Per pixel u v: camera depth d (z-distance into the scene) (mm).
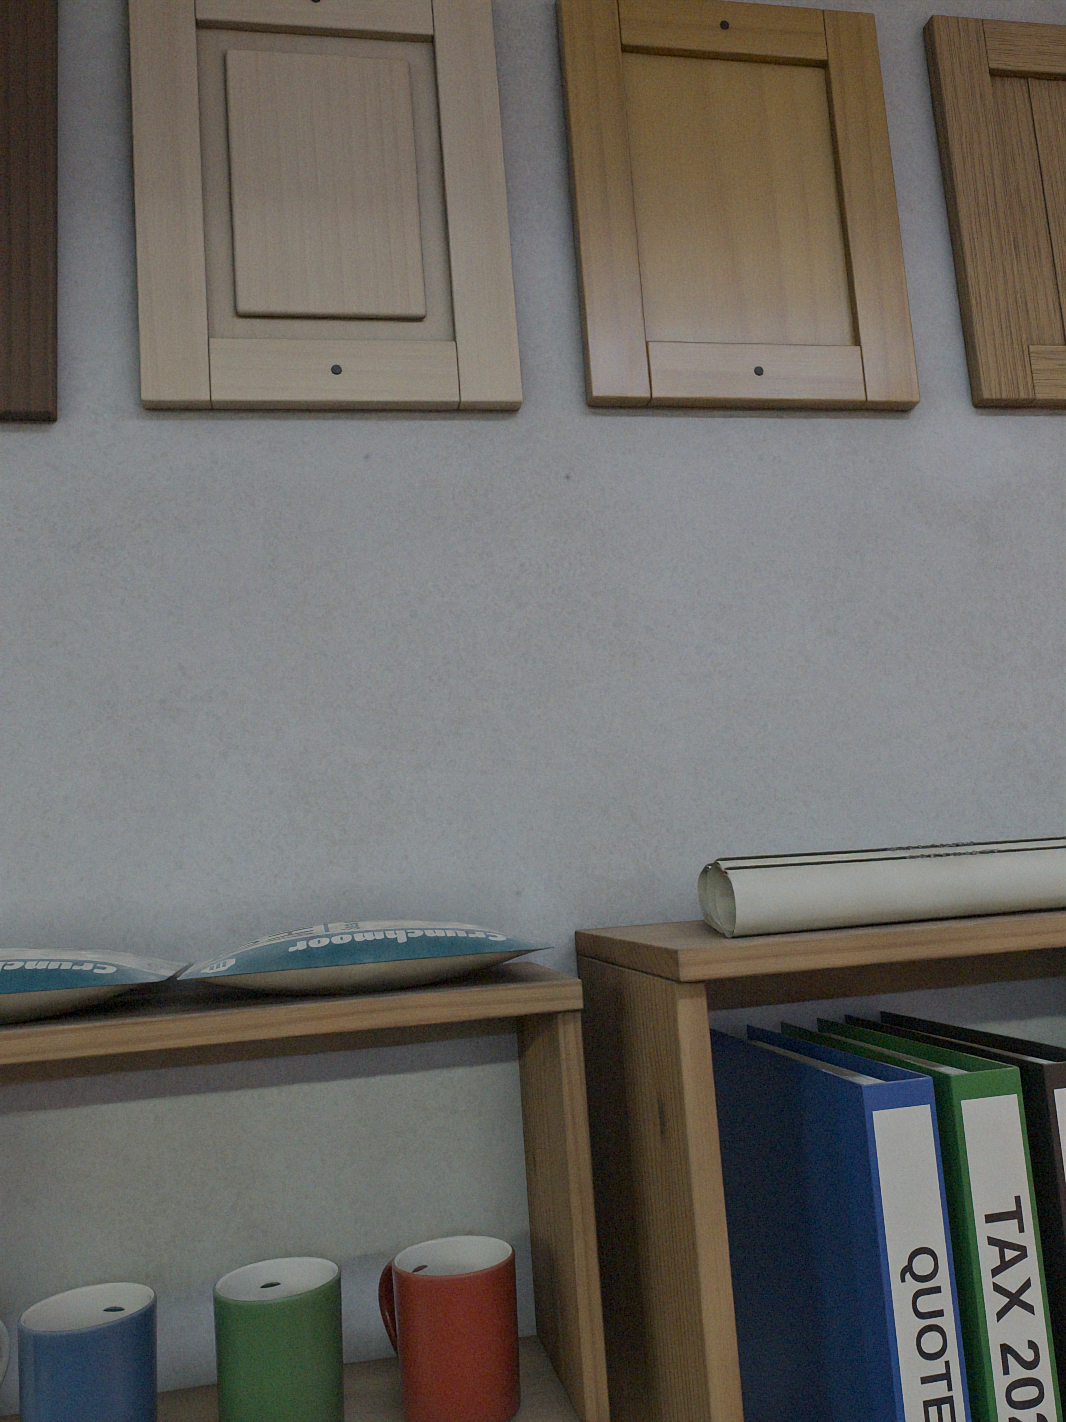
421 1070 861
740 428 991
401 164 950
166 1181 817
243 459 905
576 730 923
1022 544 1026
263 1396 679
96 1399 658
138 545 880
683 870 922
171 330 890
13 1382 780
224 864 856
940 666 993
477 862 892
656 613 951
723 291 998
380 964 699
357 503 917
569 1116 717
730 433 988
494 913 889
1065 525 1038
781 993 923
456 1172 855
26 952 708
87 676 858
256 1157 830
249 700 878
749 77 1035
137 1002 774
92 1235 803
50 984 663
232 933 850
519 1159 865
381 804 885
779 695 961
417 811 889
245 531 897
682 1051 646
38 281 876
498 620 925
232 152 924
